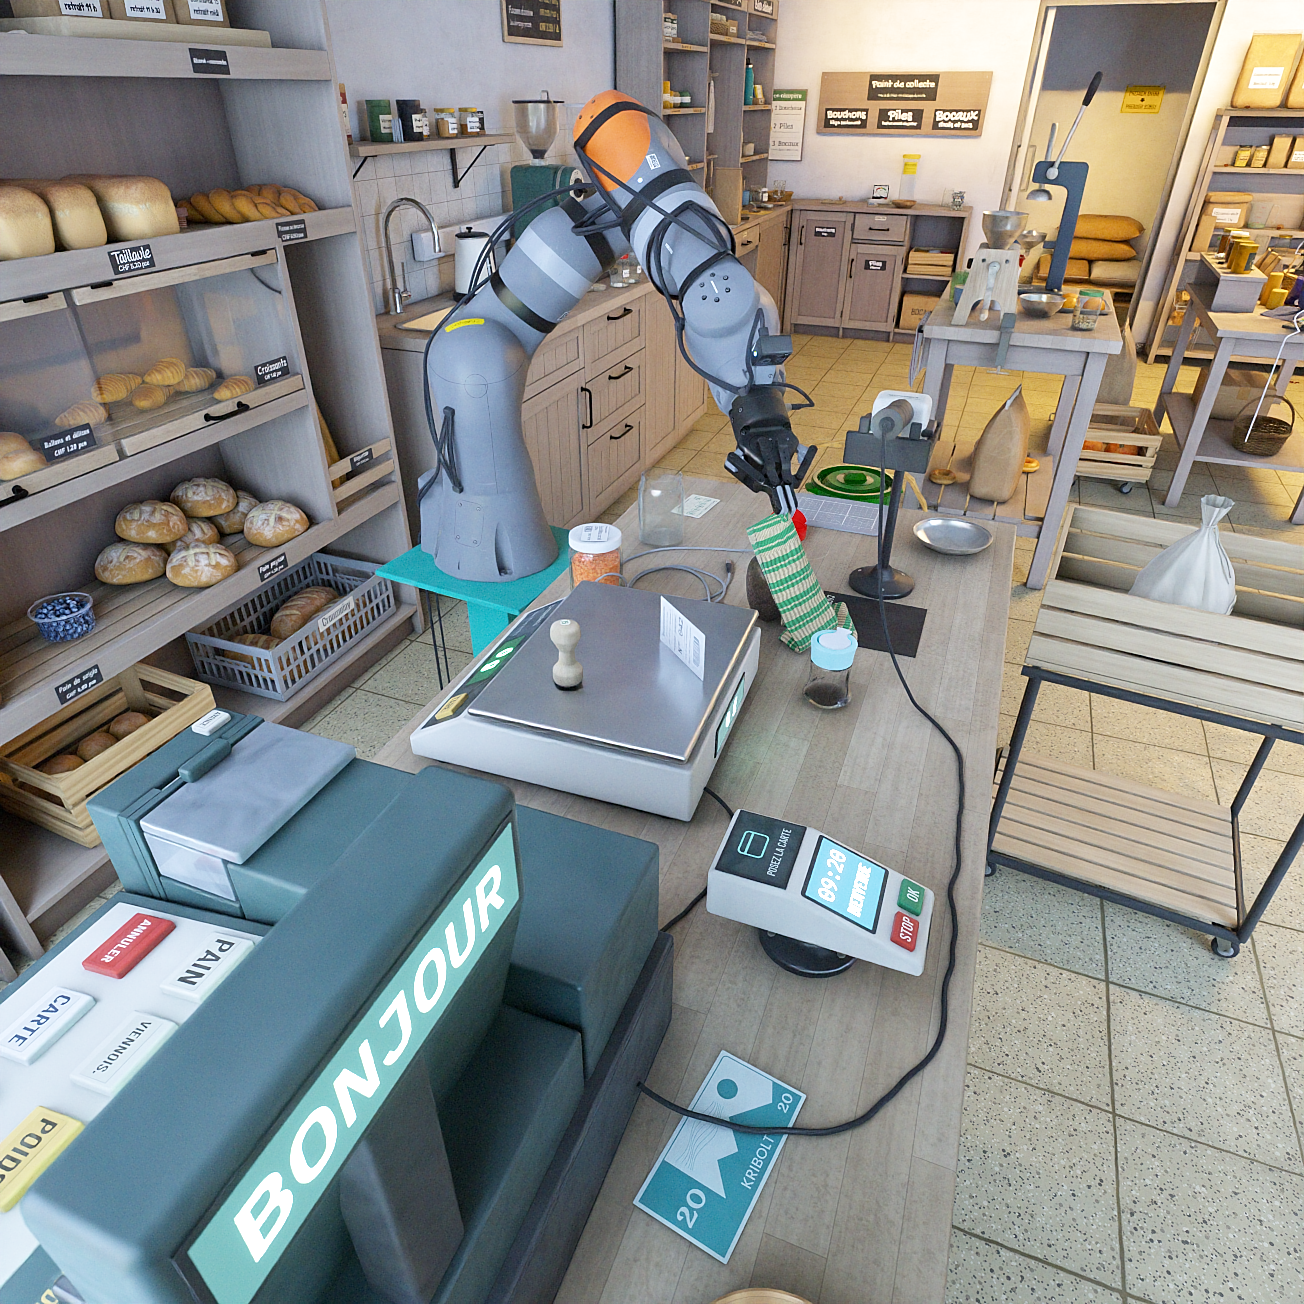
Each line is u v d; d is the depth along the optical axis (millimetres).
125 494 2203
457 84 3136
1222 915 1816
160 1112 237
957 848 854
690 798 853
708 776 915
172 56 1715
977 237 6183
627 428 3687
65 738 2152
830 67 5992
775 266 6179
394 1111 321
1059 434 3644
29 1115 469
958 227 6167
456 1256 407
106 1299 229
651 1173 598
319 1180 269
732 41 4914
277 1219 252
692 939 766
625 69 4170
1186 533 1839
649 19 4029
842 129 6115
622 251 1432
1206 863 1947
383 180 2879
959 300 2839
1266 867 2075
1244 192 5506
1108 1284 1348
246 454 2421
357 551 2870
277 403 2150
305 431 2301
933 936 769
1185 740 2481
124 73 1634
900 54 5813
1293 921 1940
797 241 6261
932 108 5864
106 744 2111
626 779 867
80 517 2103
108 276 1685
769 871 713
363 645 2684
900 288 6229
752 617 1040
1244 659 1533
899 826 885
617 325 3393
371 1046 282
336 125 2157
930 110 5874
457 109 3164
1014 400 3131
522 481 1584
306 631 2456
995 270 2698
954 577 1339
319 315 2458
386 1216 338
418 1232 362
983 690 1086
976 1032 1708
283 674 2404
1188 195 5635
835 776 949
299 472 2383
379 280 2959
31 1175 438
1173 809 2084
